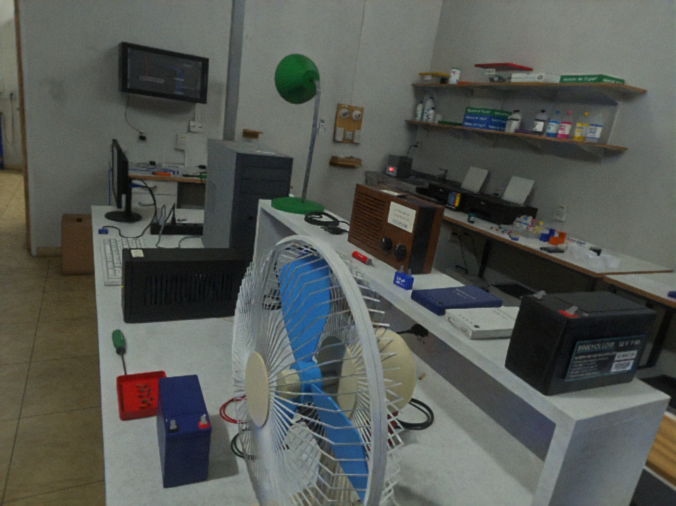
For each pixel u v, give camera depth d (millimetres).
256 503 695
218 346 1114
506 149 3812
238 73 2216
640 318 542
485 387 790
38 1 3172
